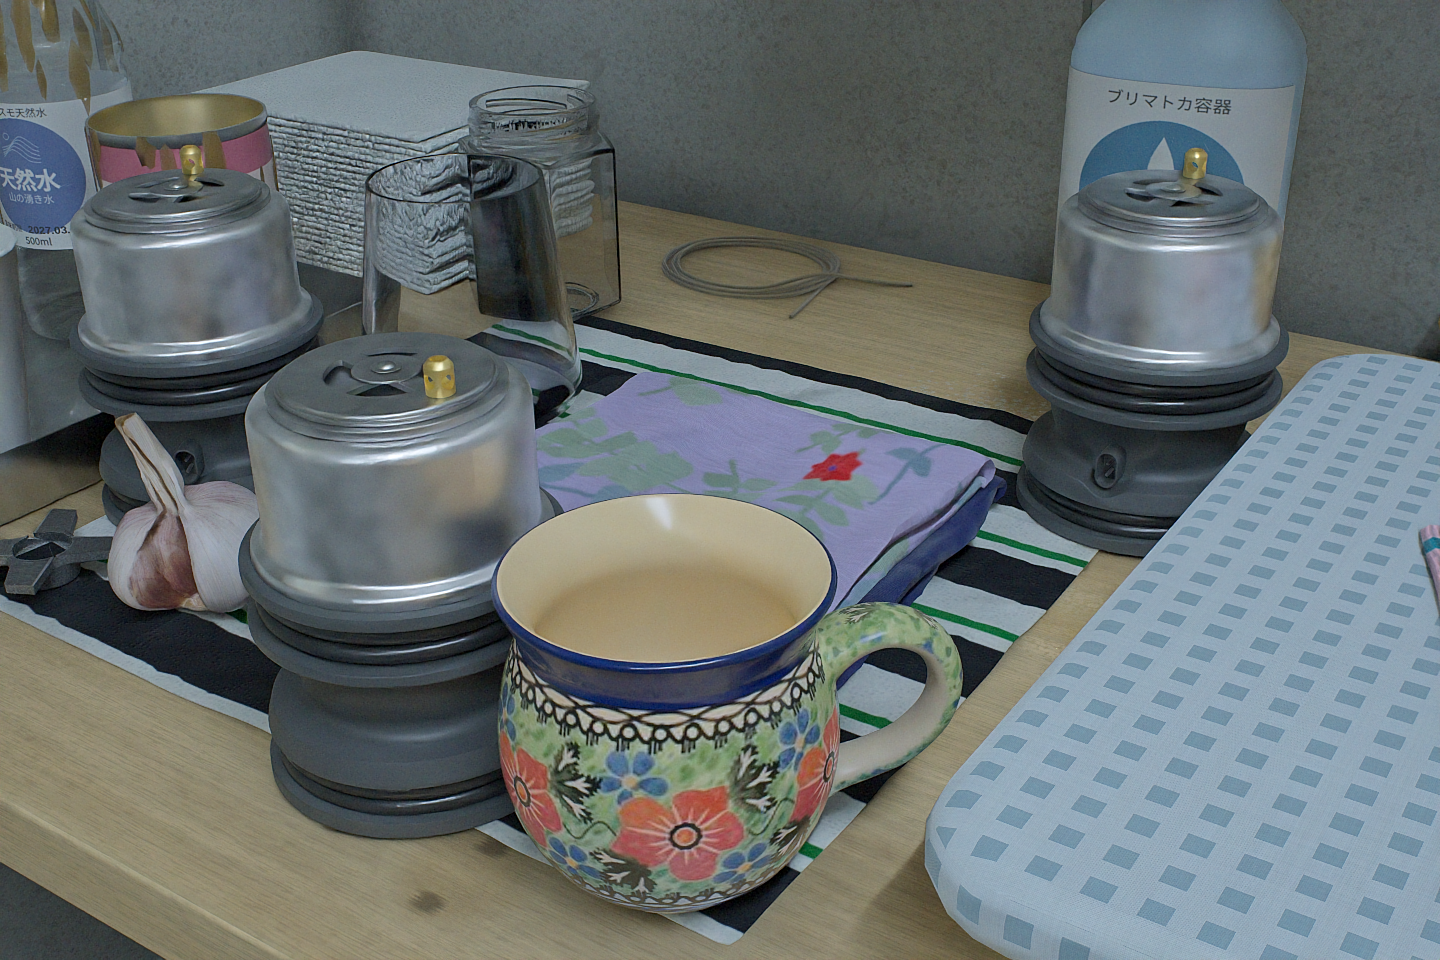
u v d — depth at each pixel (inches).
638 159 38.17
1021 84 32.12
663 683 14.40
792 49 34.72
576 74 38.23
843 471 23.21
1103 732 14.87
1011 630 21.04
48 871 18.46
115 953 42.79
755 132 36.05
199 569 20.69
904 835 17.62
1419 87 28.07
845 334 30.49
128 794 18.44
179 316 22.22
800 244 34.67
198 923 16.89
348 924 16.50
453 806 17.62
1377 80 28.40
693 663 14.29
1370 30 28.16
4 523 24.13
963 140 33.29
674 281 33.08
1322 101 29.05
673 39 36.33
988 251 33.94
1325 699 15.30
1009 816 13.81
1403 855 13.31
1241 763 14.44
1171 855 13.34
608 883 15.53
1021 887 13.10
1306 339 29.98
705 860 15.20
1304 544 17.95
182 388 22.54
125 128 28.22
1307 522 18.40
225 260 22.16
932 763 18.75
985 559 22.82
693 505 17.08
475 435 16.27
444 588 16.56
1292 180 29.88
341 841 17.66
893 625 15.91
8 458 23.77
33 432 26.98
